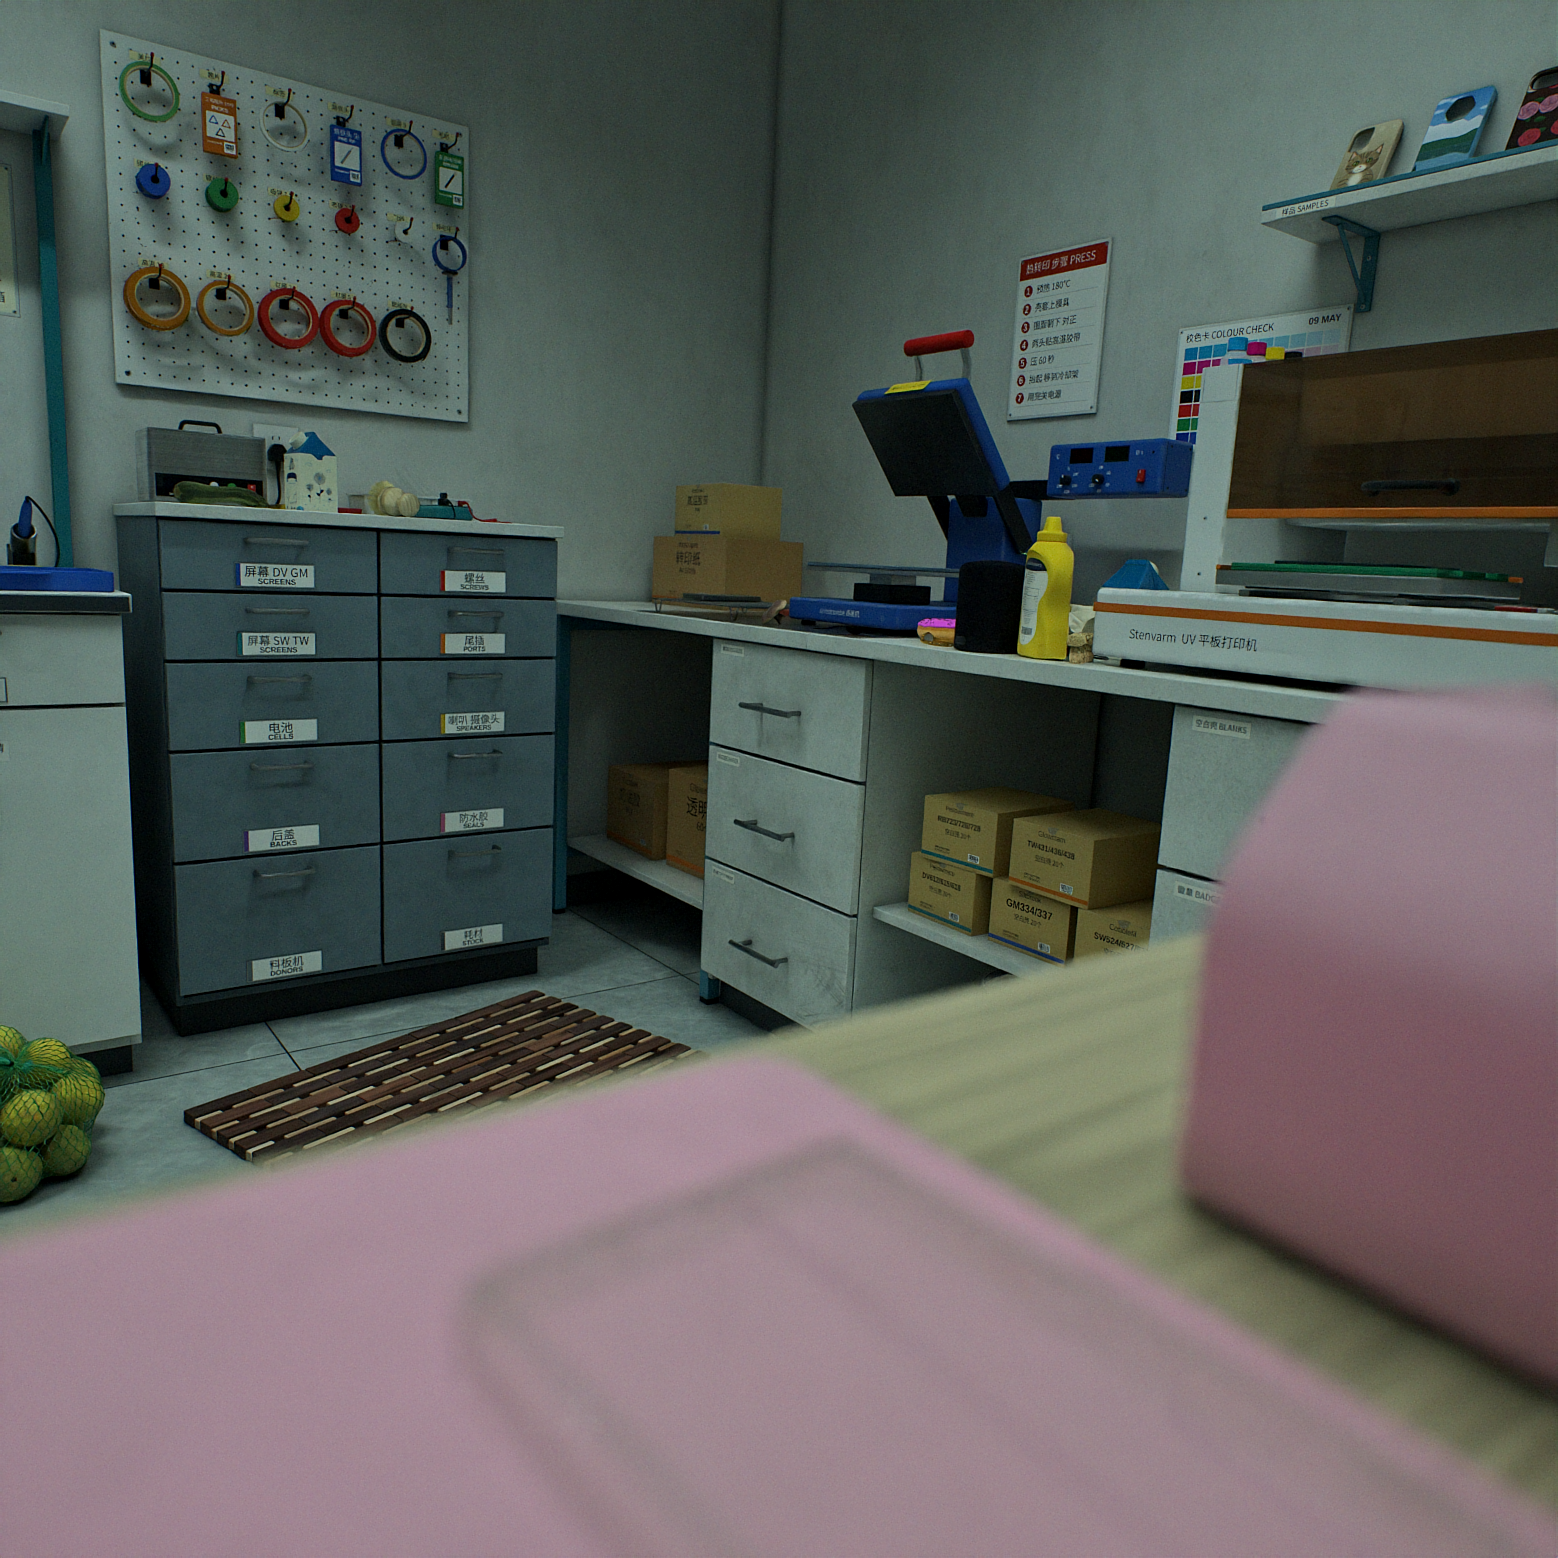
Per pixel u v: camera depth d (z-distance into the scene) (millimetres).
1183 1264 200
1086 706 2190
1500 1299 173
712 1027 2229
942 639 1819
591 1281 185
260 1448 148
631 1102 246
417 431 2528
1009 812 1781
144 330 2188
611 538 2843
